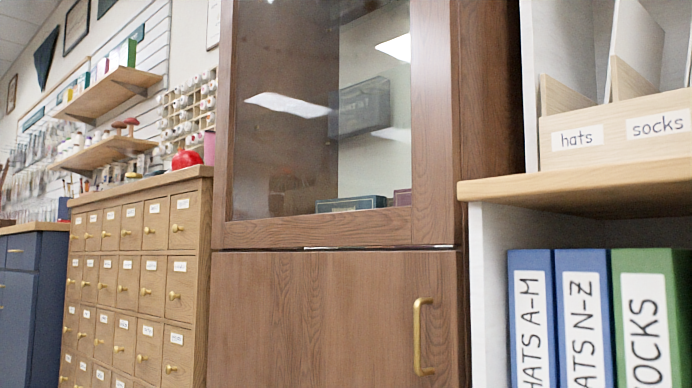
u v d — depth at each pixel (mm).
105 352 1609
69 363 1868
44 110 4161
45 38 4487
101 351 1636
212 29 2104
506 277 650
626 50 719
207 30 2137
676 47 853
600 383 536
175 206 1332
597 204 652
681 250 524
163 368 1296
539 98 764
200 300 1203
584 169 516
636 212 756
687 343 510
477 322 611
